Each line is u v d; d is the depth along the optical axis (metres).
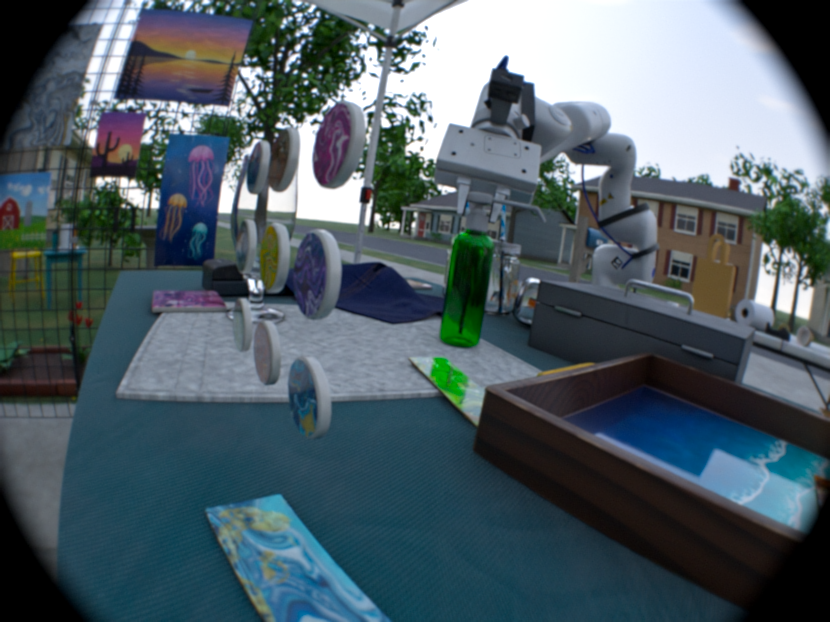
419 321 0.586
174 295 0.492
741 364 0.334
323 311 0.171
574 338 0.488
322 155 0.169
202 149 1.312
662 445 0.254
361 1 1.629
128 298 0.482
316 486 0.193
